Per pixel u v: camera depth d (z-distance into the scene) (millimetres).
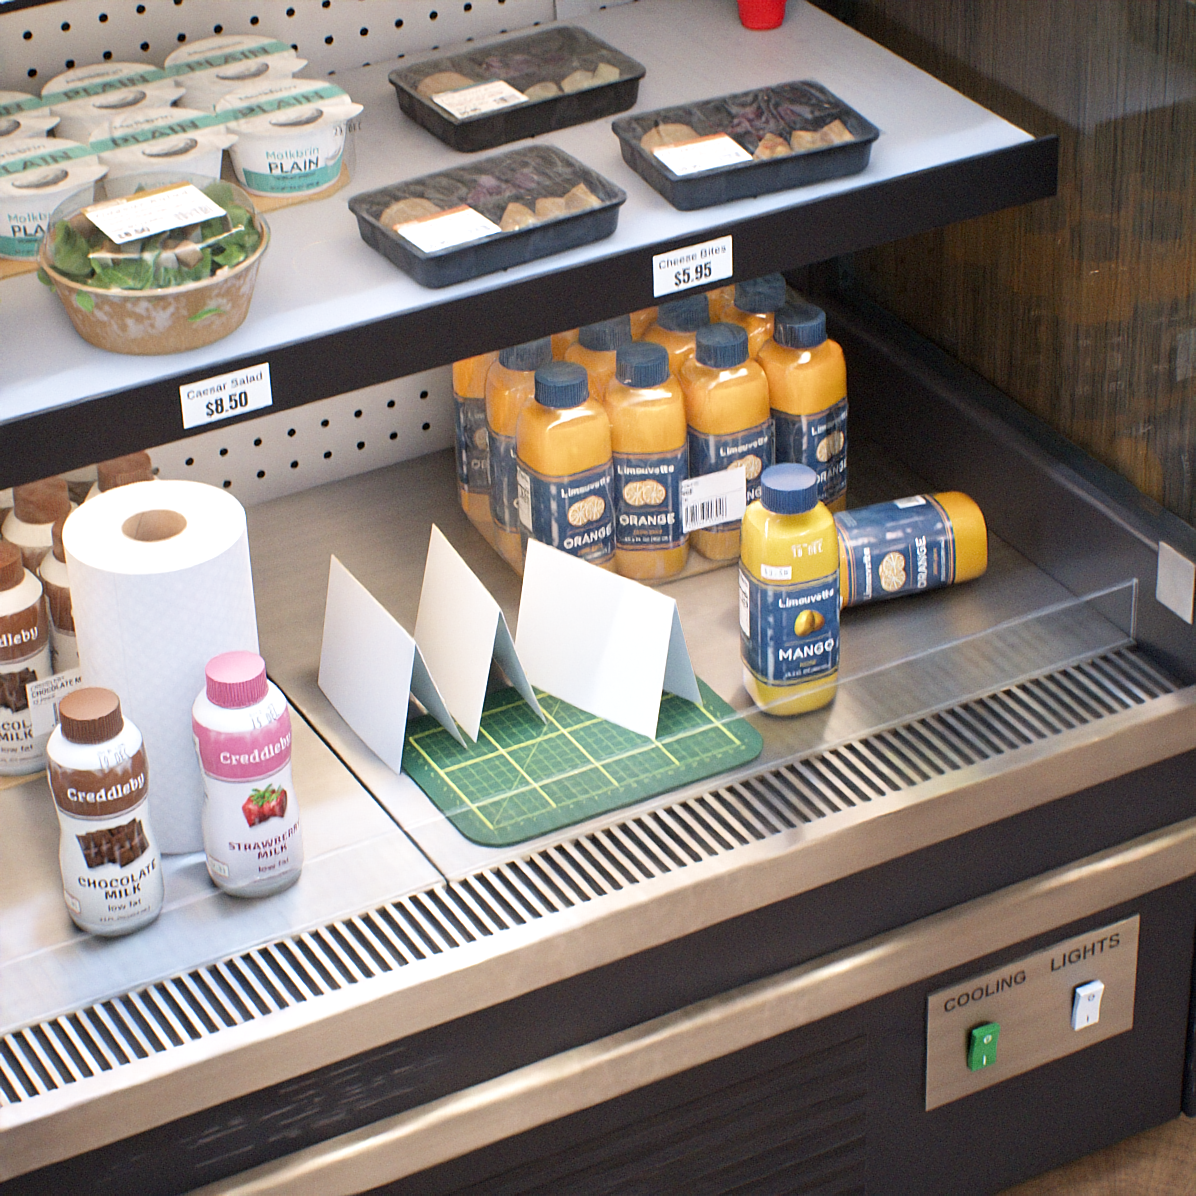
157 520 2344
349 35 2643
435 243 2306
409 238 2314
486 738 2492
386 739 2470
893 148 2489
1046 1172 2728
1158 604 2537
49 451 2182
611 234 2372
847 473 2715
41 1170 2167
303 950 2301
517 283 2299
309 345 2241
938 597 2641
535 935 2277
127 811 2261
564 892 2337
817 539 2434
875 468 2814
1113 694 2522
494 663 2584
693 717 2506
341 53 2647
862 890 2415
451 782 2446
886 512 2621
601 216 2357
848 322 2844
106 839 2267
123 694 2326
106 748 2239
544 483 2587
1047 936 2535
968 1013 2526
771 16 2678
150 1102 2175
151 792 2365
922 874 2438
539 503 2601
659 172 2397
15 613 2399
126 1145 2192
